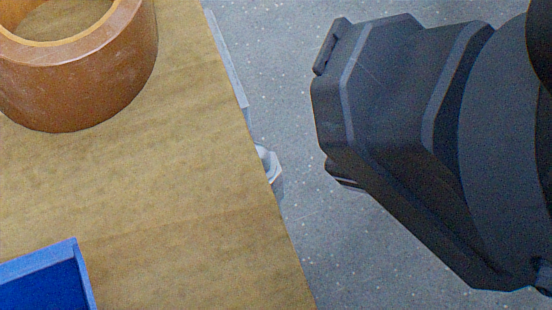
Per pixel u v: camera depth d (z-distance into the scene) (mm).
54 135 791
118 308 718
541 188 481
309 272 1658
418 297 1614
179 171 761
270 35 1880
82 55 756
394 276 1635
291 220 1705
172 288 719
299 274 711
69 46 762
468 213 557
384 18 580
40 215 761
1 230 759
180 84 796
